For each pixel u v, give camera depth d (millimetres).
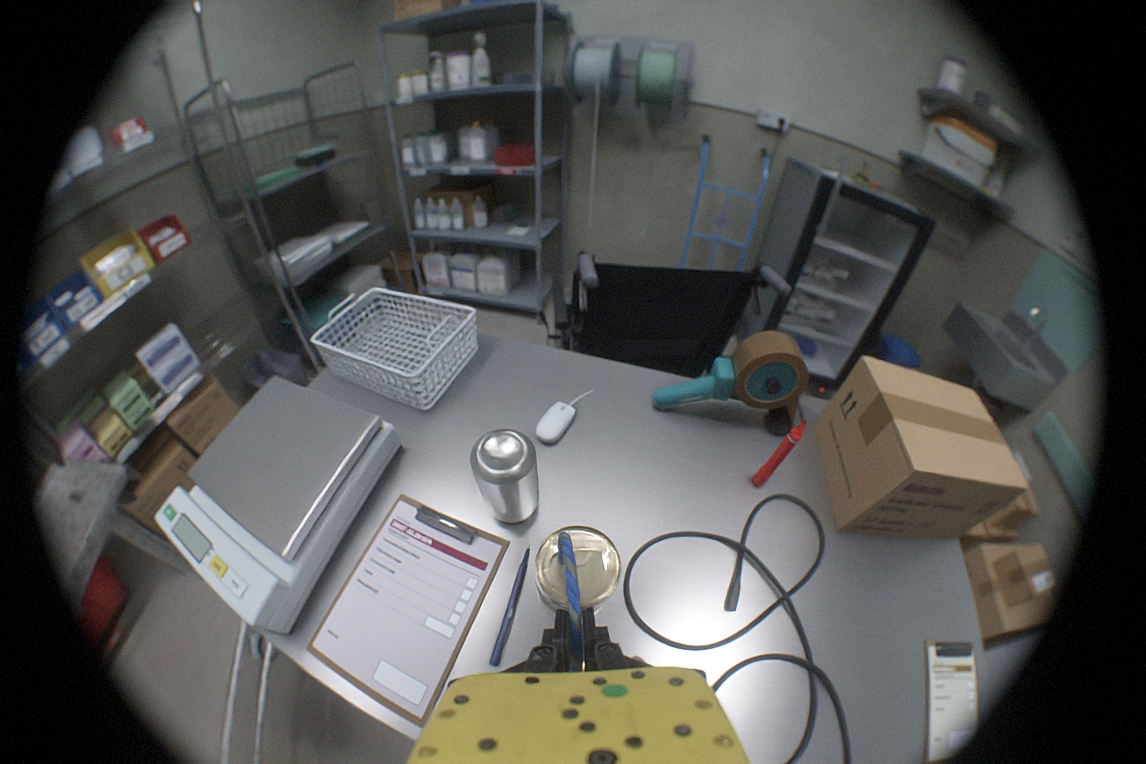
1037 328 717
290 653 246
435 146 1532
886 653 238
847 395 420
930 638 232
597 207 1985
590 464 458
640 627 307
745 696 241
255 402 406
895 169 1198
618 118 1584
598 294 835
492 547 367
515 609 320
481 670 270
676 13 1117
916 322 1661
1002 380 757
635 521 398
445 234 1886
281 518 291
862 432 367
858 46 894
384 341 624
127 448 649
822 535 361
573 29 1293
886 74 916
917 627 249
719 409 532
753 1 955
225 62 809
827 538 363
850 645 258
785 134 1351
